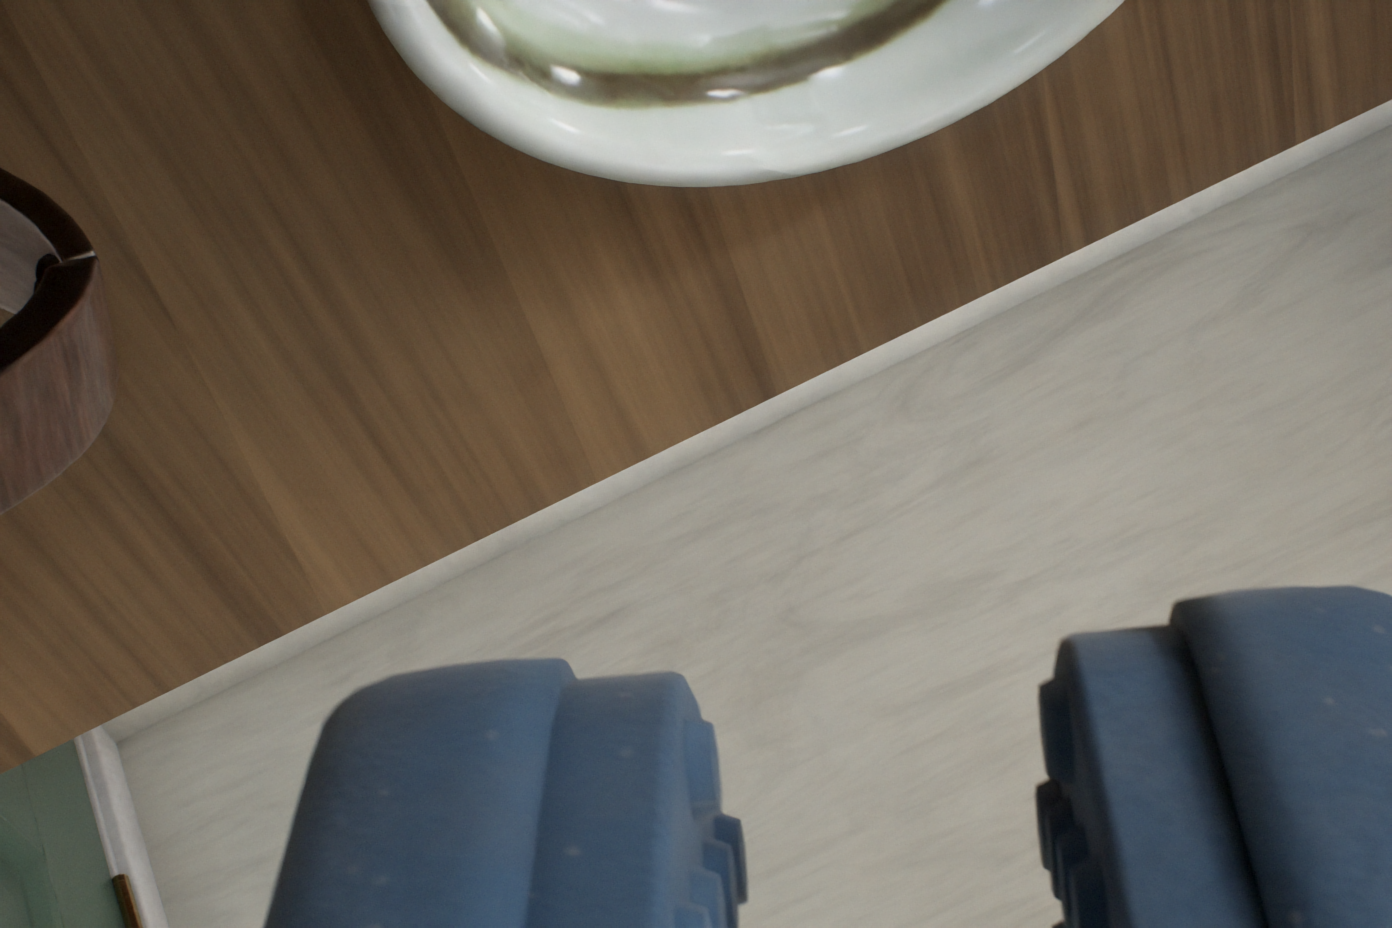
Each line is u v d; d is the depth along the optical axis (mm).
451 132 266
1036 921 1342
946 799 1398
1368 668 62
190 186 258
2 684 306
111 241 259
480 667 68
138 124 249
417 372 293
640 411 314
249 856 1495
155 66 244
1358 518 1429
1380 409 1466
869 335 319
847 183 296
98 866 1456
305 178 263
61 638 304
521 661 68
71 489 285
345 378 289
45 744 319
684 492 1565
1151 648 65
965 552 1487
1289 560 1426
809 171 257
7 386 174
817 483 1542
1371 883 54
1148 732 61
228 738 1549
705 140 251
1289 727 59
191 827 1518
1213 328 1531
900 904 1369
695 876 64
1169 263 1568
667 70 251
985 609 1461
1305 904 53
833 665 1466
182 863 1505
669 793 62
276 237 268
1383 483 1438
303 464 297
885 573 1493
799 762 1436
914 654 1456
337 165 263
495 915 57
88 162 250
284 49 249
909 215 305
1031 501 1495
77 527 290
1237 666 62
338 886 59
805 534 1523
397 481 306
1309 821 56
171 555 300
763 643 1487
